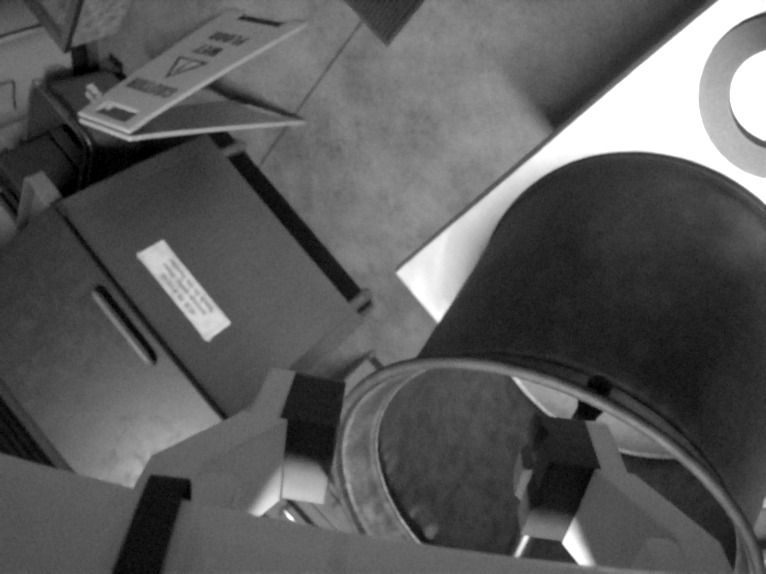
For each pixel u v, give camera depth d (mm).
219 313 1660
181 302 1610
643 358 338
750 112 442
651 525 93
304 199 2027
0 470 69
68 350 1464
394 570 67
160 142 2294
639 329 352
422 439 536
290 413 105
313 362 1758
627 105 495
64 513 65
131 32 2092
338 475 453
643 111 490
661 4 1190
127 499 70
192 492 83
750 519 338
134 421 1473
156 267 1613
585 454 108
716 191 464
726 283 396
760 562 281
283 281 1824
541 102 1448
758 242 439
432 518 517
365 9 1569
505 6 1376
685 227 426
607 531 102
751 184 468
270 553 66
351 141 1811
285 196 2068
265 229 1871
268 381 113
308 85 1794
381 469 474
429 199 1763
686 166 481
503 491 581
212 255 1727
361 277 2058
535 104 1458
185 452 90
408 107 1653
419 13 1499
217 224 1782
